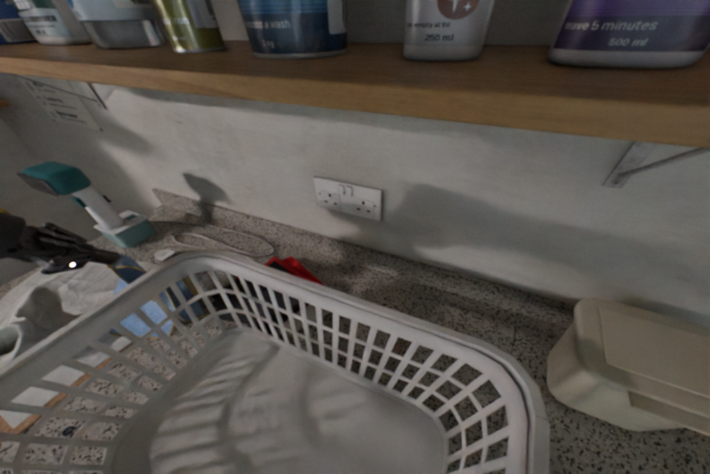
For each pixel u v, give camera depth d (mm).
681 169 336
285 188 662
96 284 685
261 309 599
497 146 403
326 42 261
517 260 527
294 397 479
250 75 206
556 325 576
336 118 480
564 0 283
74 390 375
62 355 357
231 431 442
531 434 265
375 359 530
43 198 1239
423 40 226
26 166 1165
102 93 703
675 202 361
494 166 425
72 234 470
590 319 409
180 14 300
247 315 538
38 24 396
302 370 515
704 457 407
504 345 545
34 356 339
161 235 838
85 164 1043
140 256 768
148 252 780
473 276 604
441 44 224
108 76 270
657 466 401
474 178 451
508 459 271
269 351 545
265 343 558
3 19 433
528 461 251
